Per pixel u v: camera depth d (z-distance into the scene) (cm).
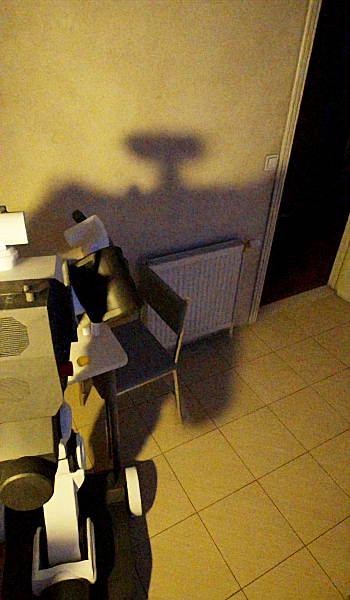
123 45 152.0
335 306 310.2
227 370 250.5
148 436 209.7
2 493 83.6
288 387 241.2
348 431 217.4
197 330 250.1
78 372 142.5
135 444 205.6
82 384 225.9
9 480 82.7
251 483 191.2
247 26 171.1
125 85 160.1
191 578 158.3
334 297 320.1
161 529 172.7
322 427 218.8
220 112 186.9
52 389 80.4
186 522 175.5
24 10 132.1
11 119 147.2
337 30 338.1
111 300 85.1
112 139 169.2
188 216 210.6
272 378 246.6
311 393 238.1
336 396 237.0
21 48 137.2
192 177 198.7
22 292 74.3
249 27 171.8
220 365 253.7
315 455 204.8
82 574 129.4
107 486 165.1
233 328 283.2
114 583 141.2
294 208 431.0
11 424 88.7
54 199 171.1
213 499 184.2
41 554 134.5
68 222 179.8
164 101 171.2
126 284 86.2
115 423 172.5
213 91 179.6
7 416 83.0
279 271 348.7
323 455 204.9
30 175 161.1
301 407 229.3
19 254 176.8
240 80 183.0
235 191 216.8
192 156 192.3
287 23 179.2
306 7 179.4
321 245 391.2
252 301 275.3
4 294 73.3
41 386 79.0
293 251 379.0
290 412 226.1
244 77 183.2
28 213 168.9
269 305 306.8
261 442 209.6
